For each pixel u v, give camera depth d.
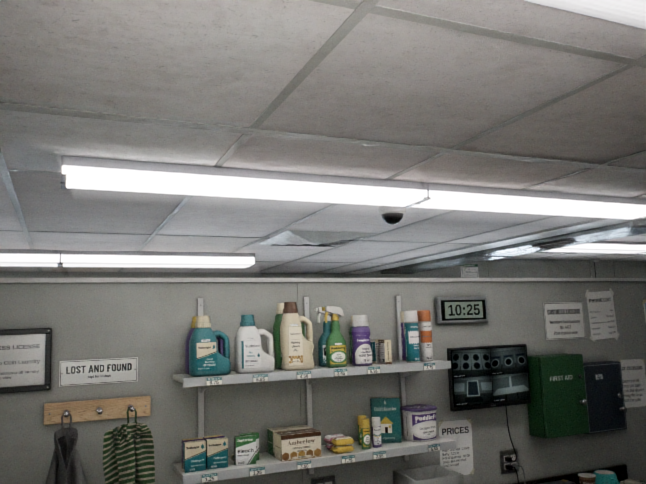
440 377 3.046
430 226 3.193
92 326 2.429
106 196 2.228
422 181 2.153
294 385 2.732
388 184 2.106
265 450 2.637
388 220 2.571
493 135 1.642
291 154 1.757
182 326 2.571
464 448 3.040
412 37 1.058
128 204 2.382
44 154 1.679
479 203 2.287
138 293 2.518
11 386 2.277
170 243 3.511
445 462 2.985
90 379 2.394
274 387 2.694
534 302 3.358
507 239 3.758
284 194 2.017
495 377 3.067
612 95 1.371
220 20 0.982
